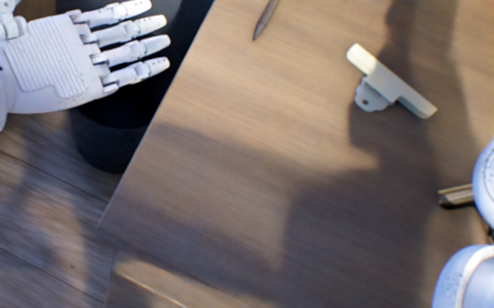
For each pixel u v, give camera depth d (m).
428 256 0.534
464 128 0.598
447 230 0.546
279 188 0.564
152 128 0.593
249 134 0.591
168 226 0.544
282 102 0.610
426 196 0.562
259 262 0.529
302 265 0.529
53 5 1.584
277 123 0.598
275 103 0.609
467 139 0.592
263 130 0.594
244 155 0.580
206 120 0.598
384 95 0.606
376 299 0.515
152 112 1.587
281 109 0.606
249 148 0.584
